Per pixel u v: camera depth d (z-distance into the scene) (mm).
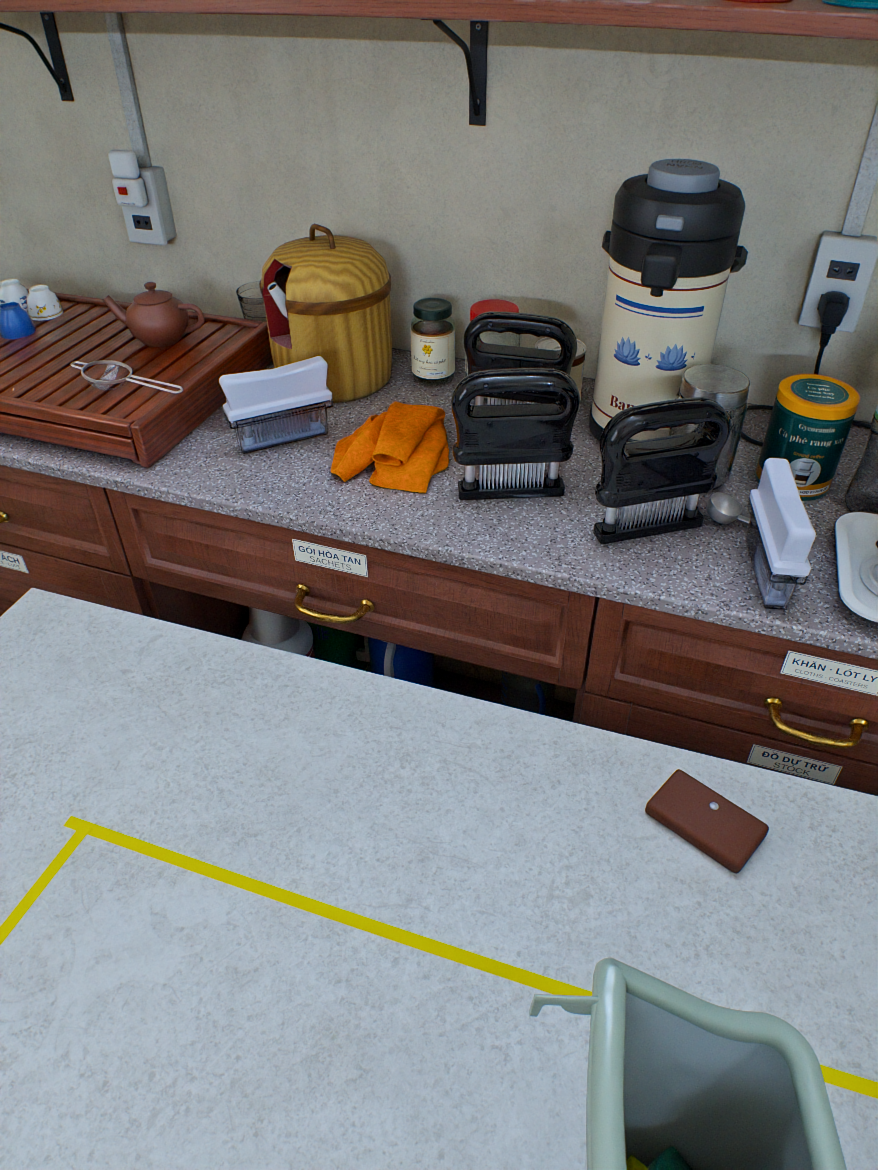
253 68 1213
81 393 1168
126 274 1521
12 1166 597
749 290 1168
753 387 1252
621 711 1065
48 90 1346
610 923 742
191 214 1399
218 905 758
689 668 983
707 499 1058
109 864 790
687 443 934
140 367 1235
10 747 899
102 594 1306
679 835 806
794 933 732
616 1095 425
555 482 1057
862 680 904
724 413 911
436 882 775
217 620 1499
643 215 954
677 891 765
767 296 1164
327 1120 622
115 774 871
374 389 1275
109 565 1253
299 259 1159
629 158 1117
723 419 911
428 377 1287
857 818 823
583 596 970
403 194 1254
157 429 1119
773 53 988
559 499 1060
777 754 1016
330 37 1150
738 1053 515
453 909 754
